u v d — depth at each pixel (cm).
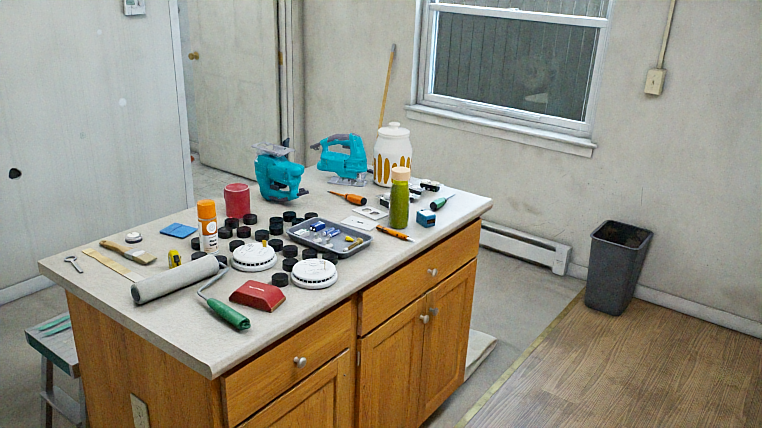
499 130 369.5
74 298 170.0
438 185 234.0
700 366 292.2
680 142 312.0
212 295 159.7
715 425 255.3
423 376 224.9
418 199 226.9
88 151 334.2
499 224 390.2
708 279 323.5
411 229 202.2
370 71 415.8
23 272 323.1
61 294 329.2
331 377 175.2
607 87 325.7
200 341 141.2
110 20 324.7
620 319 327.6
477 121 374.3
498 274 368.4
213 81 488.5
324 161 235.8
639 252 316.7
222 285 164.6
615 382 278.7
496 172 380.6
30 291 327.6
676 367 290.8
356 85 426.5
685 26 295.5
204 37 479.1
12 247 315.1
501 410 258.7
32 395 256.2
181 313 151.5
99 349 170.0
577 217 357.3
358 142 231.5
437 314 221.4
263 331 145.4
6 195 306.0
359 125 435.5
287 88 450.5
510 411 258.4
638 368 288.9
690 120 306.3
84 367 180.2
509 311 330.7
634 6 306.4
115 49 331.2
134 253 175.6
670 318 330.4
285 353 154.9
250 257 171.9
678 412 261.8
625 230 339.3
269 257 173.7
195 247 182.7
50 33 302.4
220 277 168.5
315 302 158.2
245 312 153.0
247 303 155.2
